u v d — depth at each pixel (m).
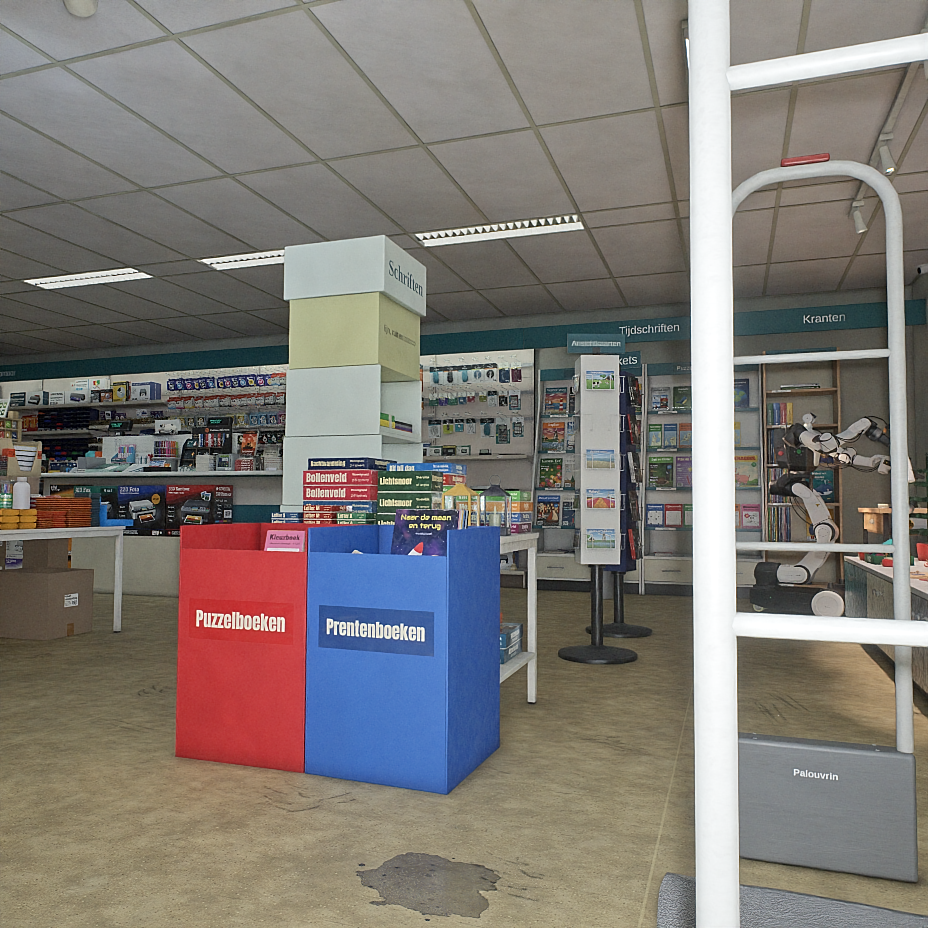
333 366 3.418
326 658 2.204
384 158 4.231
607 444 3.910
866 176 1.686
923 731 2.661
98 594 6.512
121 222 5.217
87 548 6.663
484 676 2.339
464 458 7.445
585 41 3.154
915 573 3.629
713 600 0.573
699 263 0.590
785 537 6.539
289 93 3.566
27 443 4.885
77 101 3.647
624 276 6.376
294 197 4.776
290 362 3.490
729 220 0.591
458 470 3.050
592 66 3.333
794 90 3.509
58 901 1.496
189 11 2.975
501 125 3.856
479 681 2.297
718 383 0.581
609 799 2.030
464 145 4.073
